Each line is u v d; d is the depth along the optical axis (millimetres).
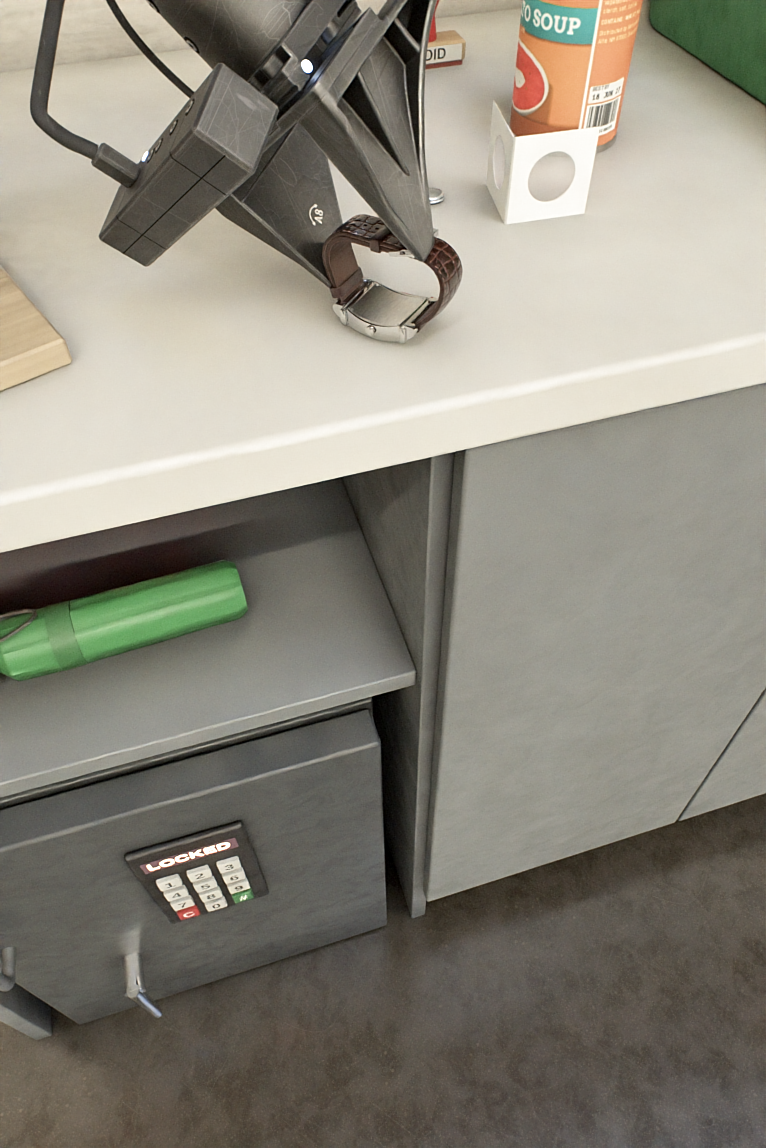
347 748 694
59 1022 1045
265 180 407
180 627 641
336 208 427
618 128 571
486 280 452
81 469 361
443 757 706
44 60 332
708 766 939
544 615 578
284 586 700
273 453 377
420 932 1108
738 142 555
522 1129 967
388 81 355
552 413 412
